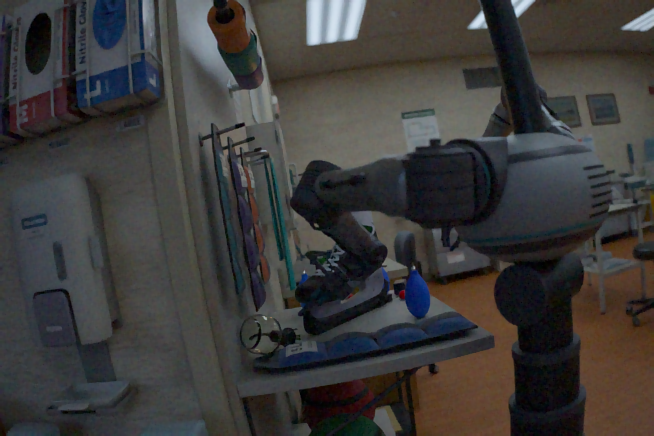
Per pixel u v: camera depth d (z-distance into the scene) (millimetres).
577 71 5974
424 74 5903
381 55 5497
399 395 2143
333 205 695
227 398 725
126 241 686
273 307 1553
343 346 796
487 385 2307
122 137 685
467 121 5924
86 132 683
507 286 615
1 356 679
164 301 689
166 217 685
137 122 684
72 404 577
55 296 577
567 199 511
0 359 679
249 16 3183
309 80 5859
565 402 587
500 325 3328
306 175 726
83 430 685
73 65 634
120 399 624
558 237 532
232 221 832
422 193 518
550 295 572
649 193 5444
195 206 739
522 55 594
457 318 818
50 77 606
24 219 581
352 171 641
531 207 524
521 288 596
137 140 686
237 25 824
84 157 683
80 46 607
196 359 687
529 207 525
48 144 679
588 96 5970
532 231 535
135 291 687
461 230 625
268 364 795
